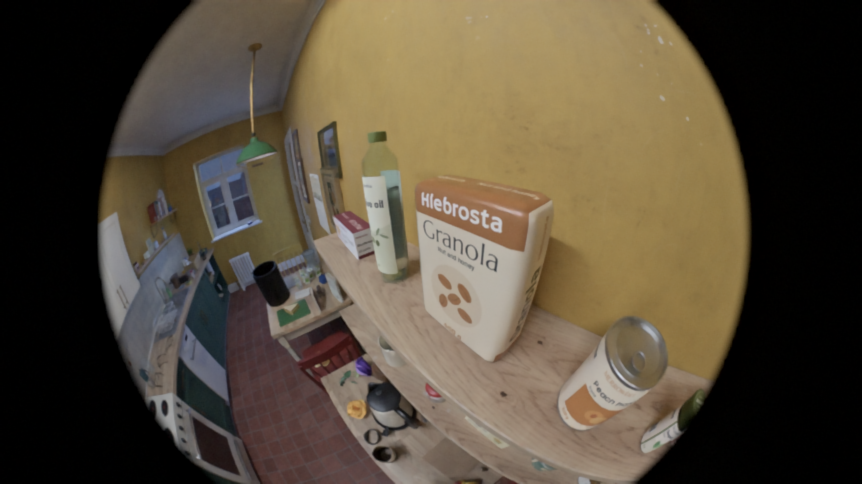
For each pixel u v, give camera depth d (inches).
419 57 11.92
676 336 3.56
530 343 9.34
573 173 7.93
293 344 70.62
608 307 7.78
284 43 32.24
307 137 45.61
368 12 13.20
